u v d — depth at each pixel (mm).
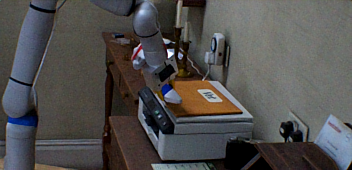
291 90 2267
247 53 2684
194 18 3442
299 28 2203
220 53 2898
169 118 2343
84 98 3882
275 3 2400
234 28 2837
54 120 3887
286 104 2308
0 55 3703
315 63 2088
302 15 2179
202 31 3301
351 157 1567
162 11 3814
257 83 2577
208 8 3202
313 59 2102
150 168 2280
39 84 3801
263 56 2516
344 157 1588
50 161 3940
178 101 2328
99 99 3903
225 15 2953
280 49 2358
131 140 2487
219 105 2419
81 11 3720
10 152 2209
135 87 2913
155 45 2191
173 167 2298
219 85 2657
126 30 3806
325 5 2018
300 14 2194
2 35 3671
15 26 3670
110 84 3779
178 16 3146
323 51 2034
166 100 2360
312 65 2109
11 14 3645
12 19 3654
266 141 2487
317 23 2073
